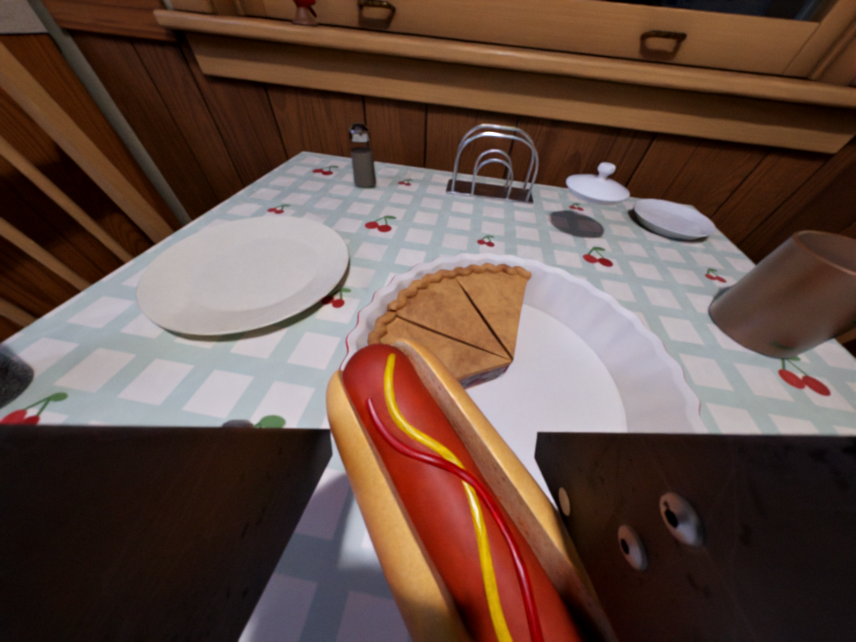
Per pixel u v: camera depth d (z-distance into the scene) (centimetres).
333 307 26.4
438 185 47.4
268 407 19.4
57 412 18.2
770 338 25.0
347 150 59.8
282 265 29.3
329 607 13.2
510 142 53.8
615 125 48.3
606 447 5.5
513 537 6.7
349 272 30.0
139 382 20.0
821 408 22.8
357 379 8.4
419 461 7.2
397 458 7.4
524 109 48.6
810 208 53.9
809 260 21.7
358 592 13.6
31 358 20.6
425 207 41.6
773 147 48.2
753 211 55.8
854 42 40.9
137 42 51.6
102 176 43.4
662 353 19.7
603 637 6.3
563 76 44.7
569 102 46.9
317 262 29.9
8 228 34.9
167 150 66.5
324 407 19.7
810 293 22.0
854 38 41.0
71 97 55.4
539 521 6.9
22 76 35.7
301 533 14.9
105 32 50.4
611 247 37.7
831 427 21.6
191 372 20.8
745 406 22.3
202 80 54.5
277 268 28.9
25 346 21.2
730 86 40.5
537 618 5.8
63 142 39.9
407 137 56.0
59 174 55.5
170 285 25.4
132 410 18.6
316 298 24.8
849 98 39.5
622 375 21.7
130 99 59.3
